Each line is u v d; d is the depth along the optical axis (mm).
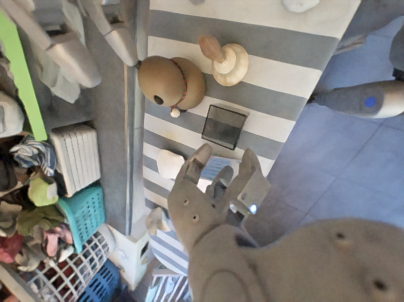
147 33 387
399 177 904
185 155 435
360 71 811
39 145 342
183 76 261
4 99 274
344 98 439
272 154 339
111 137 453
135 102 438
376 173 941
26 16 86
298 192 1174
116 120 418
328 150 997
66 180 424
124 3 295
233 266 67
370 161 931
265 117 317
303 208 1203
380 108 344
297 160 1094
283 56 269
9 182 335
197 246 89
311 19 240
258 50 281
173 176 421
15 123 287
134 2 304
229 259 71
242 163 151
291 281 52
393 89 325
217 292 62
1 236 401
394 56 308
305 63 261
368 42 764
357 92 395
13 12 87
